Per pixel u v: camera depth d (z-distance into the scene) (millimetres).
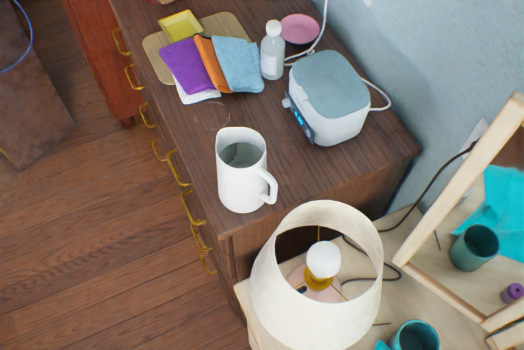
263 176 777
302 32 1136
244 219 894
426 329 887
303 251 1255
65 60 2312
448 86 872
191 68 1028
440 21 824
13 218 1887
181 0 1192
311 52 1103
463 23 773
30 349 1637
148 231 1870
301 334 768
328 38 1134
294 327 759
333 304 673
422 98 962
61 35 2397
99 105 2176
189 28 1130
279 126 1004
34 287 1750
